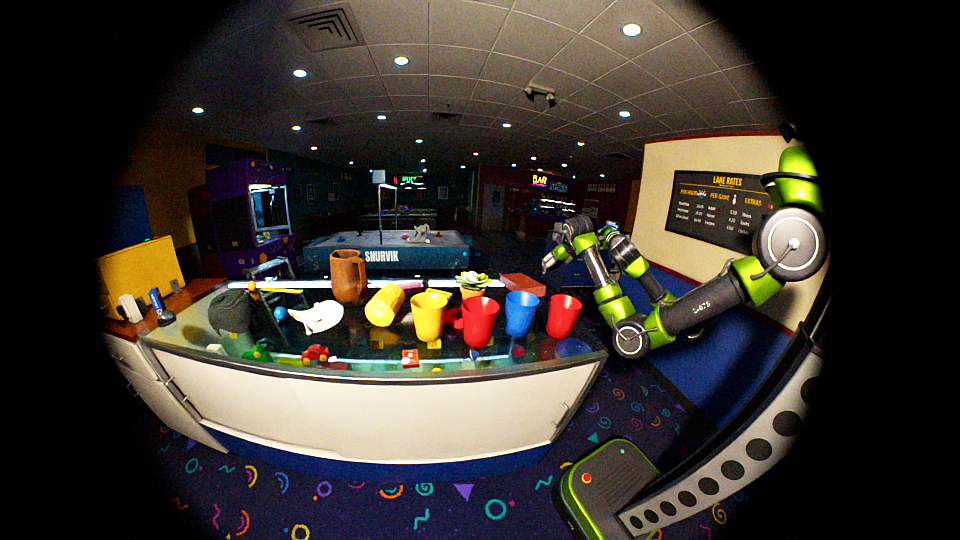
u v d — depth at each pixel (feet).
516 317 1.730
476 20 3.123
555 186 28.624
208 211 5.706
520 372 1.476
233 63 2.433
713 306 0.762
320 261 6.472
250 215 5.889
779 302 1.470
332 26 2.685
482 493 2.439
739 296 0.615
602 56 3.517
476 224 29.510
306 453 1.766
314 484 2.119
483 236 24.601
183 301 1.638
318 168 20.110
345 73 5.128
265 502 1.515
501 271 12.836
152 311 1.220
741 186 2.049
